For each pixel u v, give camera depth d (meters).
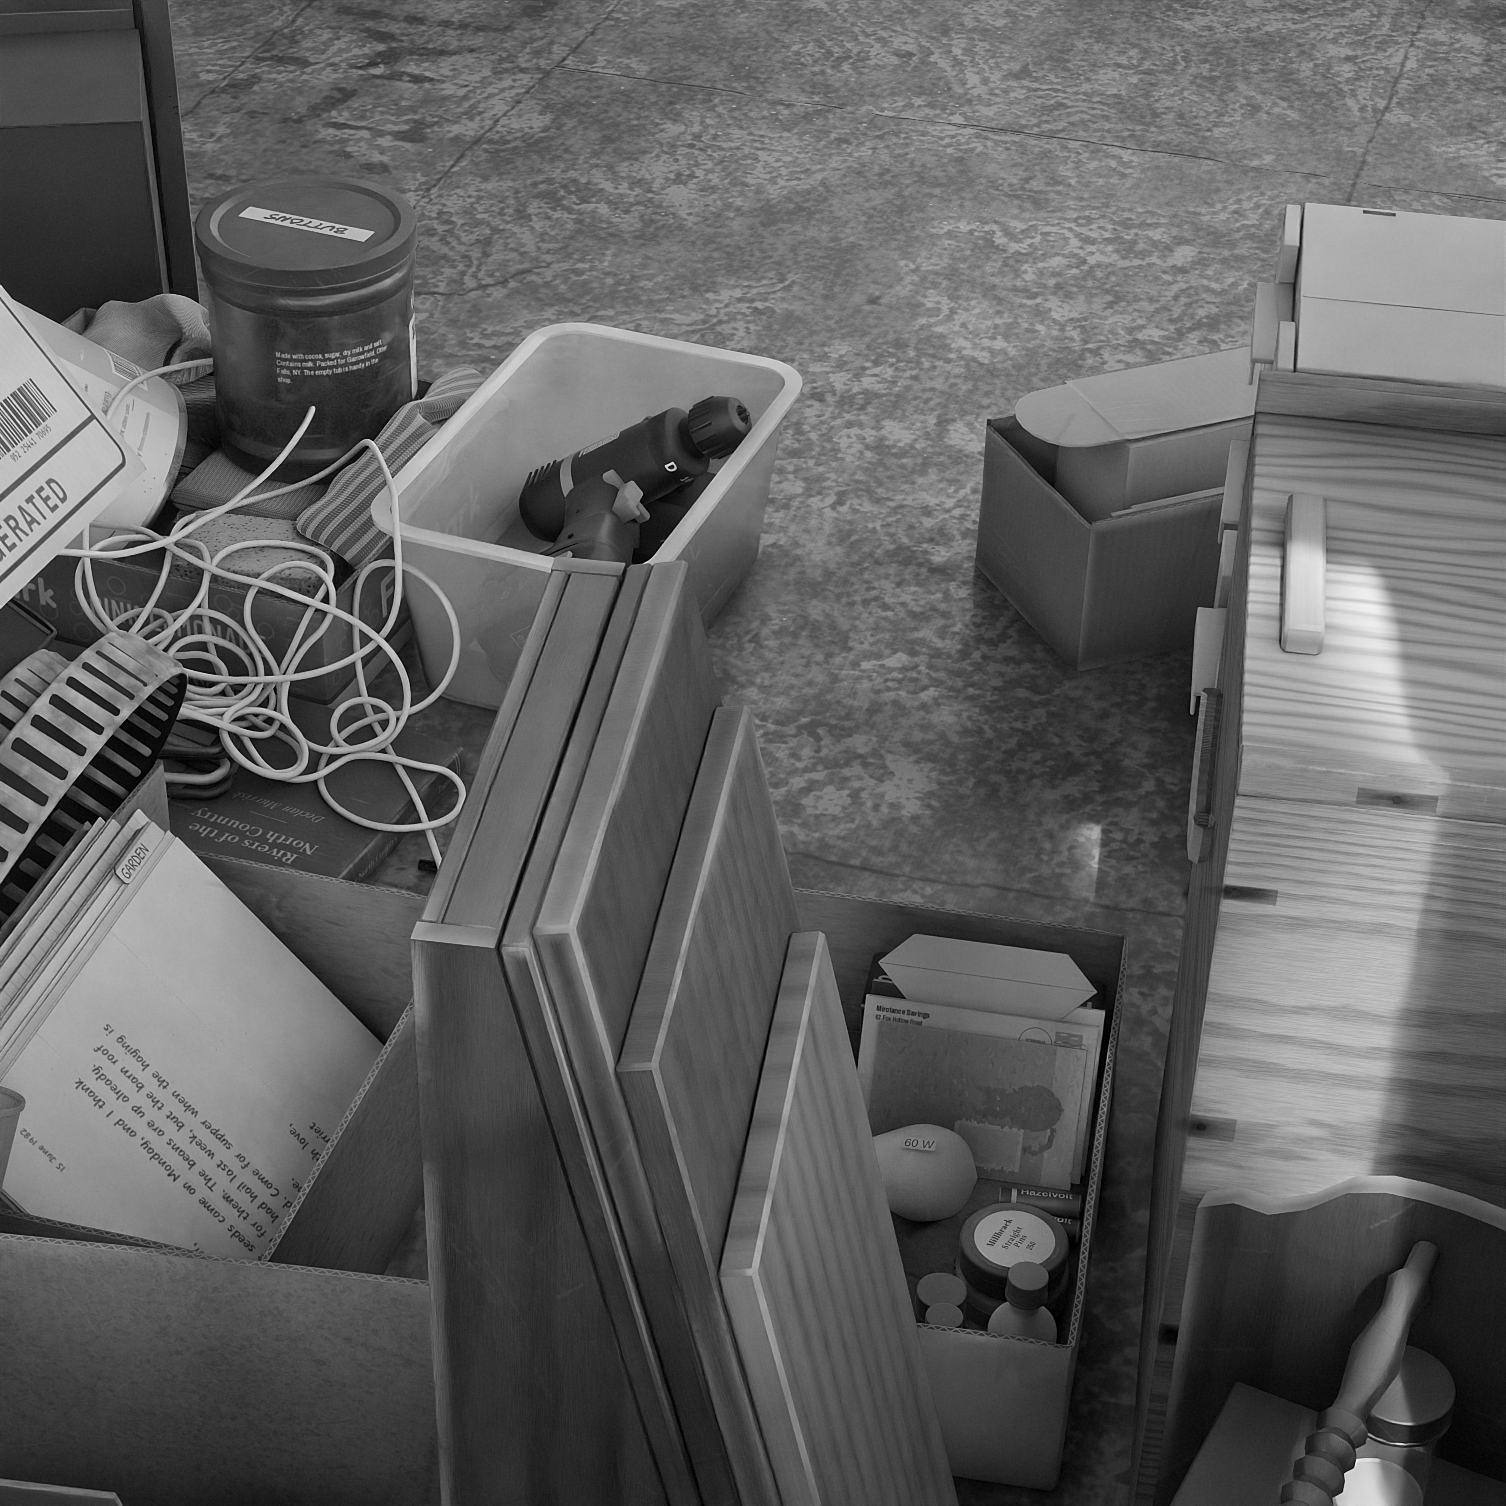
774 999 1.268
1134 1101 1.861
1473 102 3.147
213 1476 1.530
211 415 2.368
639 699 1.165
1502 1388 1.311
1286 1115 1.358
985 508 2.331
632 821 1.134
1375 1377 1.221
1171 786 2.134
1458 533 1.444
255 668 2.160
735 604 2.316
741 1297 1.140
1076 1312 1.563
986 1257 1.679
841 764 2.146
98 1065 1.660
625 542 2.193
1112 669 2.255
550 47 3.208
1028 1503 1.598
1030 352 2.667
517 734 1.158
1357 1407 1.209
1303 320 1.876
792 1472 1.192
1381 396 1.519
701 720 1.250
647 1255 1.135
